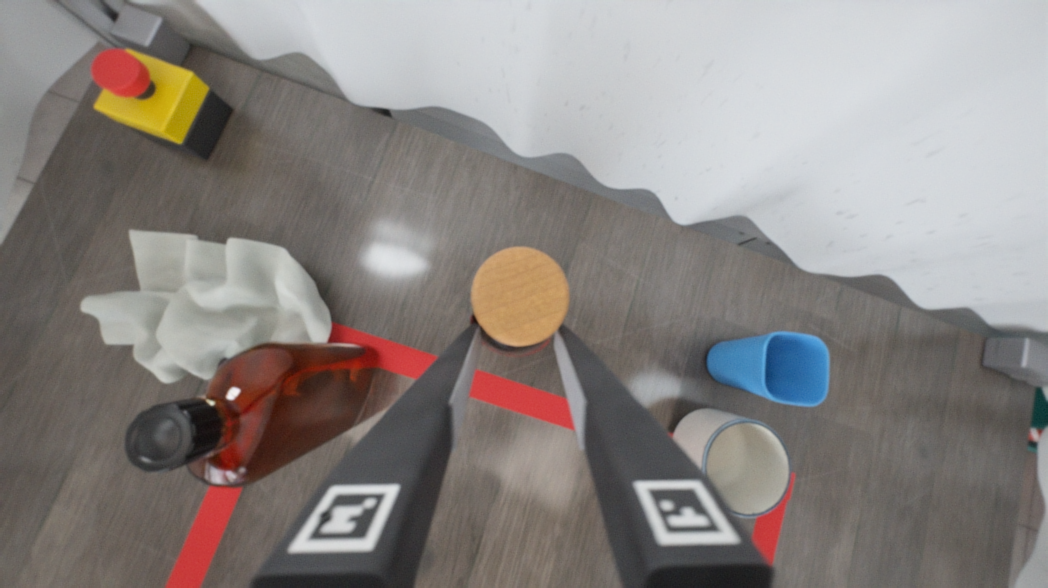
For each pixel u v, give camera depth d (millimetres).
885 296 746
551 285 169
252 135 390
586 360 143
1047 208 242
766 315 417
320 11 290
